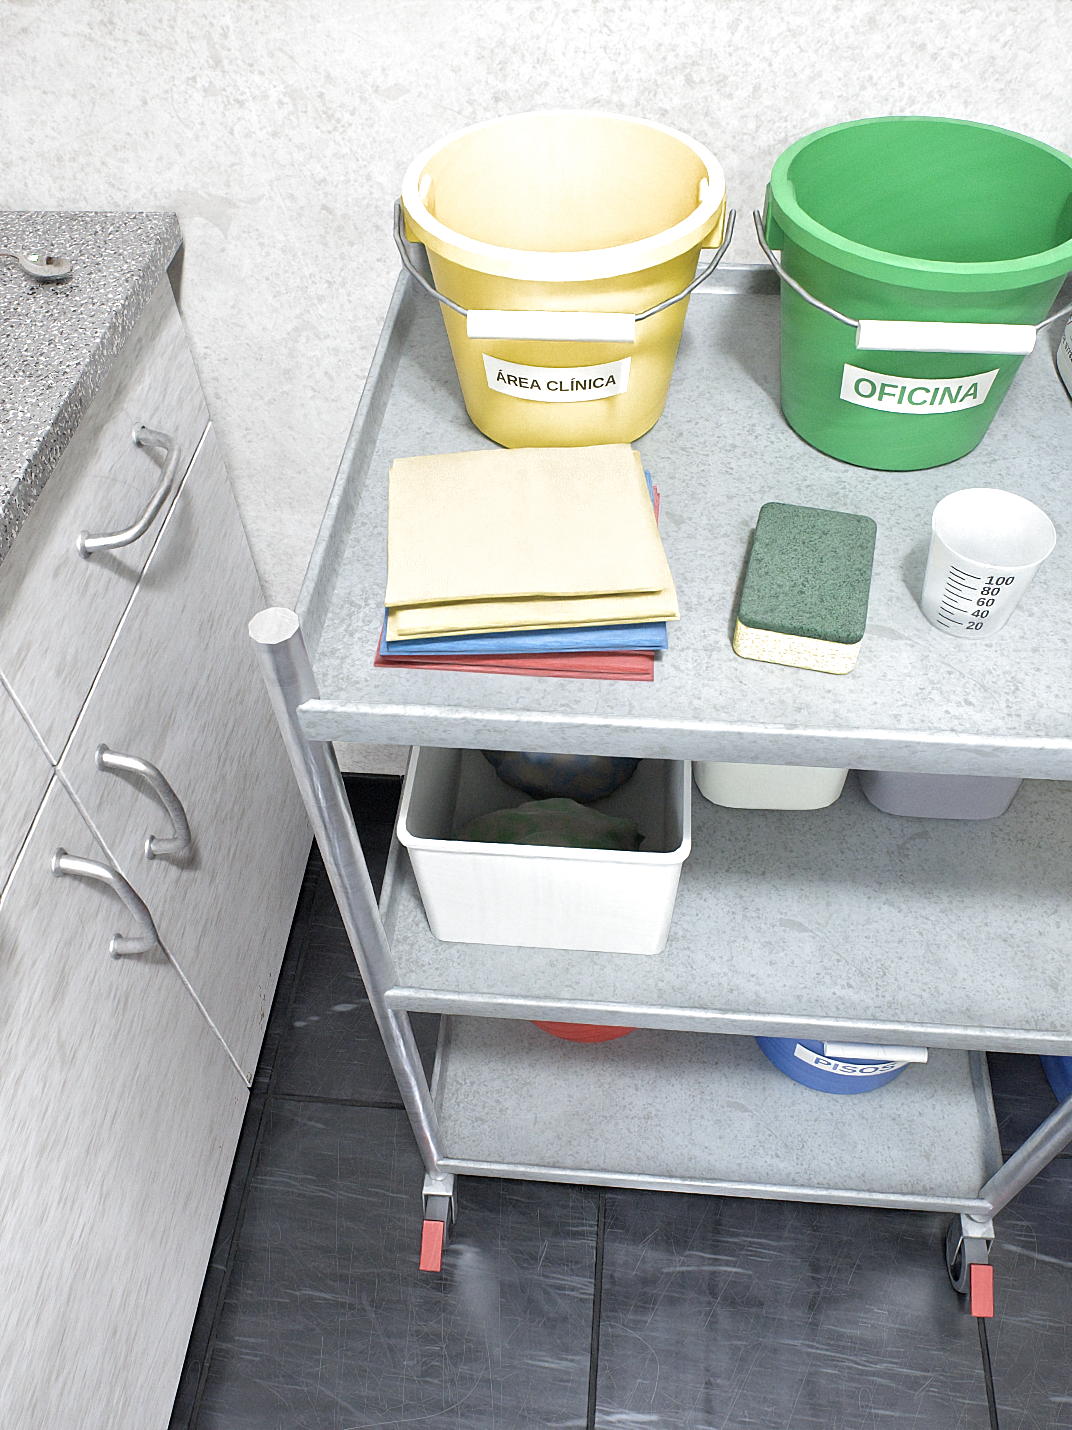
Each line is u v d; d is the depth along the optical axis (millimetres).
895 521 673
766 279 828
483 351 662
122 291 824
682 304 662
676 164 678
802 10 757
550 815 857
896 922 872
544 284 603
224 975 1165
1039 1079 1325
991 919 871
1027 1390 1124
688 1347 1159
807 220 604
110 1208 917
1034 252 674
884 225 721
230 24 796
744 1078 1194
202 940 1098
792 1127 1160
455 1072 1207
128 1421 969
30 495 705
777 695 591
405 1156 1290
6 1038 746
